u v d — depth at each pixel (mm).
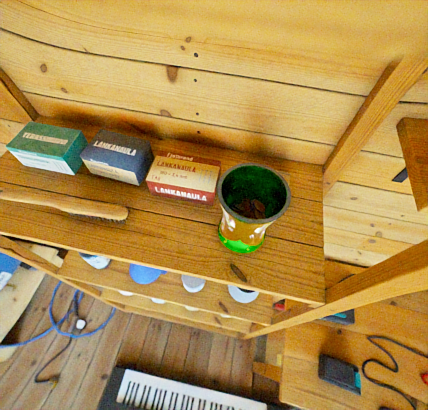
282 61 419
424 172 386
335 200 710
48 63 521
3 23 483
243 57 427
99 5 104
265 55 417
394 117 462
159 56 457
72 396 1458
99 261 814
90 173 565
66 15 435
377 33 93
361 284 340
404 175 569
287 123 523
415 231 757
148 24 106
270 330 903
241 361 1568
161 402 1398
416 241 803
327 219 803
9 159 578
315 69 419
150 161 577
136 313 1689
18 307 1502
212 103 520
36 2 436
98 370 1515
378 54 98
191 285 798
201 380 1508
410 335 913
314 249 489
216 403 1403
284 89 461
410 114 452
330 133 522
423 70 368
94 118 633
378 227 781
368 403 811
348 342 890
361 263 1030
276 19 95
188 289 827
